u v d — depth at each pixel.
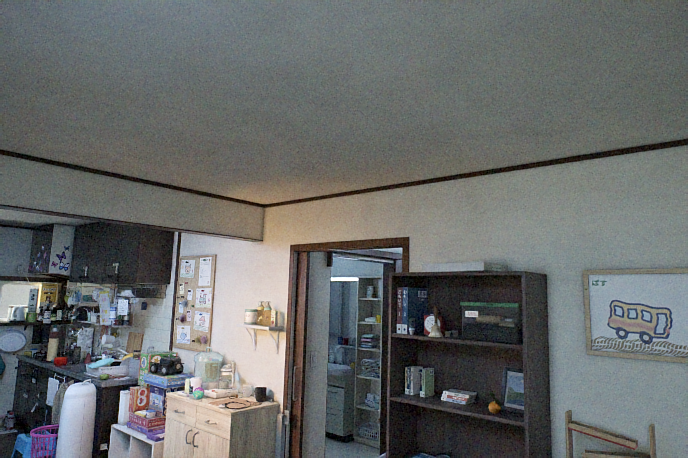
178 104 1.914
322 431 3.860
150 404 4.197
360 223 3.325
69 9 1.283
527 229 2.560
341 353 6.129
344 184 3.204
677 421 2.040
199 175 3.076
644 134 2.093
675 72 1.529
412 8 1.232
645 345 2.143
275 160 2.677
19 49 1.508
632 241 2.233
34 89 1.811
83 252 5.502
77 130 2.268
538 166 2.552
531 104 1.811
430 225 2.956
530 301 2.264
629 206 2.259
